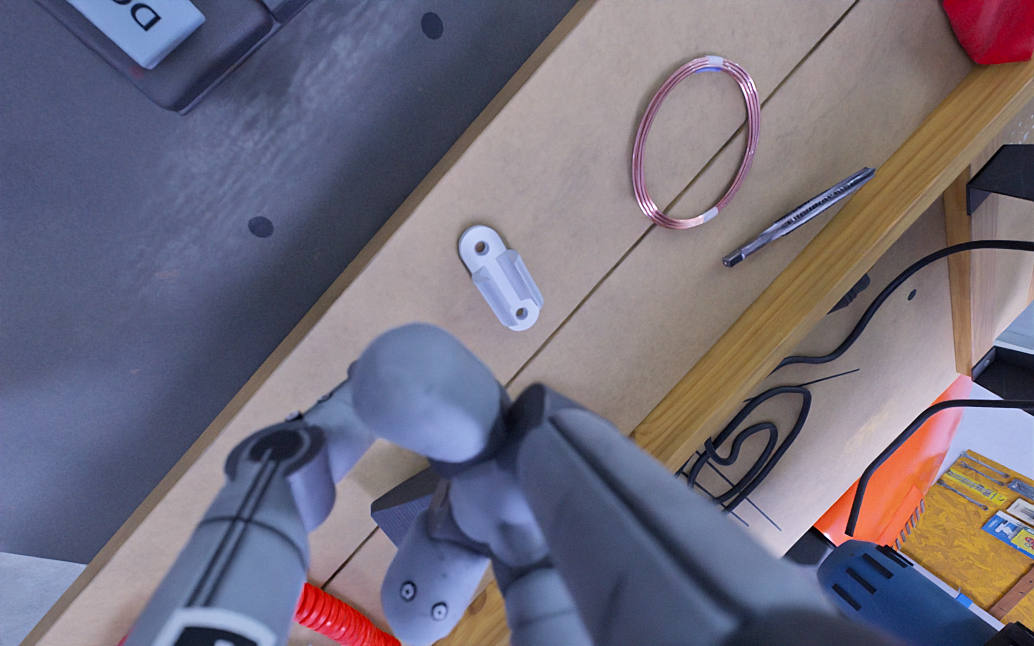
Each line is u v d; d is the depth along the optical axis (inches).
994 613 63.99
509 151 7.10
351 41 6.99
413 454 9.05
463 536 3.08
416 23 7.25
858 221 11.07
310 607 8.84
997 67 10.93
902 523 33.02
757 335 11.14
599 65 7.11
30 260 6.51
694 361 11.79
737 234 10.30
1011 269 18.56
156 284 7.31
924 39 10.08
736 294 11.29
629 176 8.30
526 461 2.18
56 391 7.37
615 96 7.46
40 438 7.58
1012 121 13.31
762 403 14.44
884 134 10.98
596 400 10.77
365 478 8.79
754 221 10.35
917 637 12.69
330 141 7.47
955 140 10.55
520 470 2.25
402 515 8.28
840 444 19.06
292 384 7.27
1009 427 75.25
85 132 6.16
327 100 7.19
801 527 21.77
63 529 8.41
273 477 2.58
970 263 14.93
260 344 8.45
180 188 6.88
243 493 2.44
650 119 7.72
